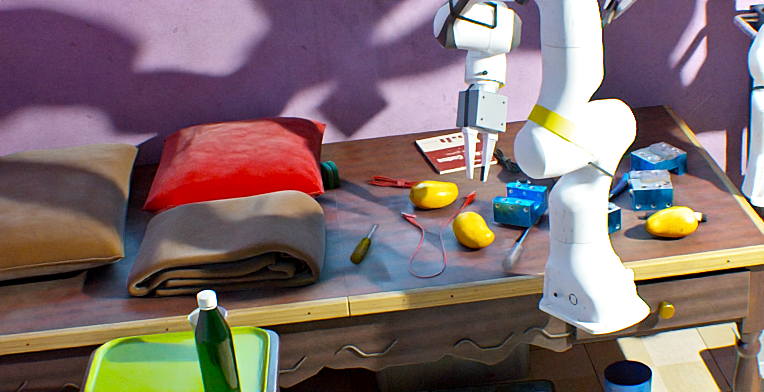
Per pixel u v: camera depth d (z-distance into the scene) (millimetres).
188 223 2785
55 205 2814
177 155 3041
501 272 2625
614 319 2388
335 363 2666
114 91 3257
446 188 2906
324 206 2995
